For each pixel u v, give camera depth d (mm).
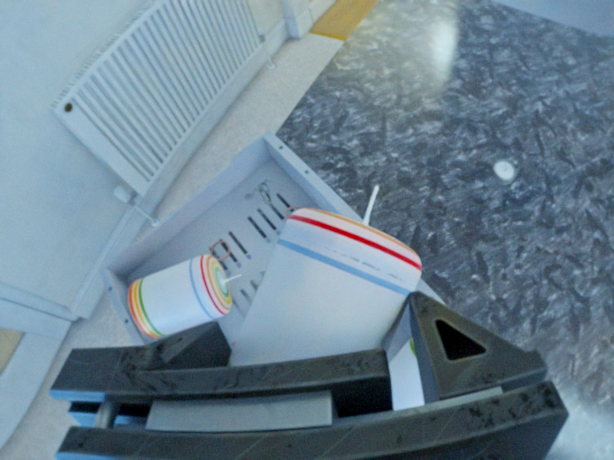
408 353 231
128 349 87
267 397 71
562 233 485
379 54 667
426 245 513
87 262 1405
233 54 1548
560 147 539
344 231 116
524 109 577
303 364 74
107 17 985
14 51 789
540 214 503
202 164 1717
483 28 671
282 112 1765
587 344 419
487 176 539
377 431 57
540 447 57
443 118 590
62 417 1338
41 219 1106
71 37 910
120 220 1499
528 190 520
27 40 804
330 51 1894
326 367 72
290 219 132
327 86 650
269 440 60
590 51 615
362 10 2018
